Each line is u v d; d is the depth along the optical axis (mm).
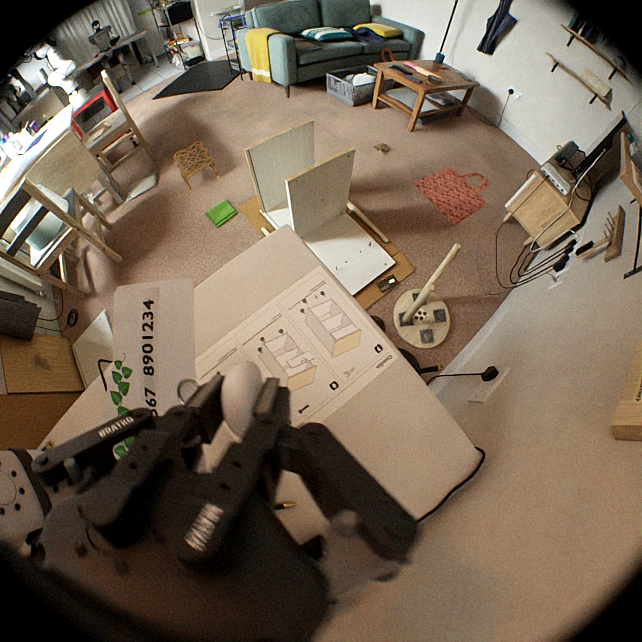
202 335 409
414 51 1597
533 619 75
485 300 1217
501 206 1402
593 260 578
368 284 1208
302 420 380
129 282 1190
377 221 1308
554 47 636
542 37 639
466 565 215
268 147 909
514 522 224
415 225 1313
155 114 1645
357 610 237
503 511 259
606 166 957
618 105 553
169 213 1306
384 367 404
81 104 842
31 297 929
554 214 965
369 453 370
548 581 105
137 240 1258
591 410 256
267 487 72
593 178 996
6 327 569
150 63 2237
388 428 381
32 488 102
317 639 197
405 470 363
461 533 282
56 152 660
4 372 539
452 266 1258
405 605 205
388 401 391
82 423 353
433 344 1128
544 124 1291
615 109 602
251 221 1283
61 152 686
